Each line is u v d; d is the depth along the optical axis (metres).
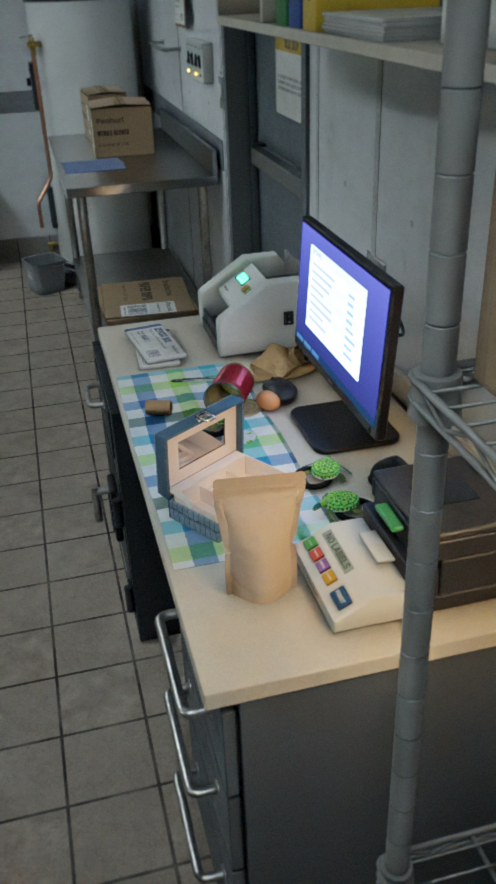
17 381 3.871
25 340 4.303
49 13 4.363
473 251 1.562
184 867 1.750
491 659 1.286
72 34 4.394
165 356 2.124
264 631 1.269
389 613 1.262
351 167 2.083
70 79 4.501
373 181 1.958
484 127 1.459
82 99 4.254
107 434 2.353
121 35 4.517
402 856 0.864
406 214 1.818
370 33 1.237
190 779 1.392
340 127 2.114
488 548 1.251
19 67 4.977
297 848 1.383
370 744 1.307
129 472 2.079
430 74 1.617
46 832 1.832
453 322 0.580
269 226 3.282
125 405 1.943
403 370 1.963
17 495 3.023
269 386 1.936
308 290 1.837
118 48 4.524
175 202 4.715
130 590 2.263
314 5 1.427
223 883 1.547
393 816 0.839
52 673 2.248
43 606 2.487
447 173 0.532
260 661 1.214
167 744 2.030
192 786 1.379
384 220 1.937
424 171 1.704
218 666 1.208
